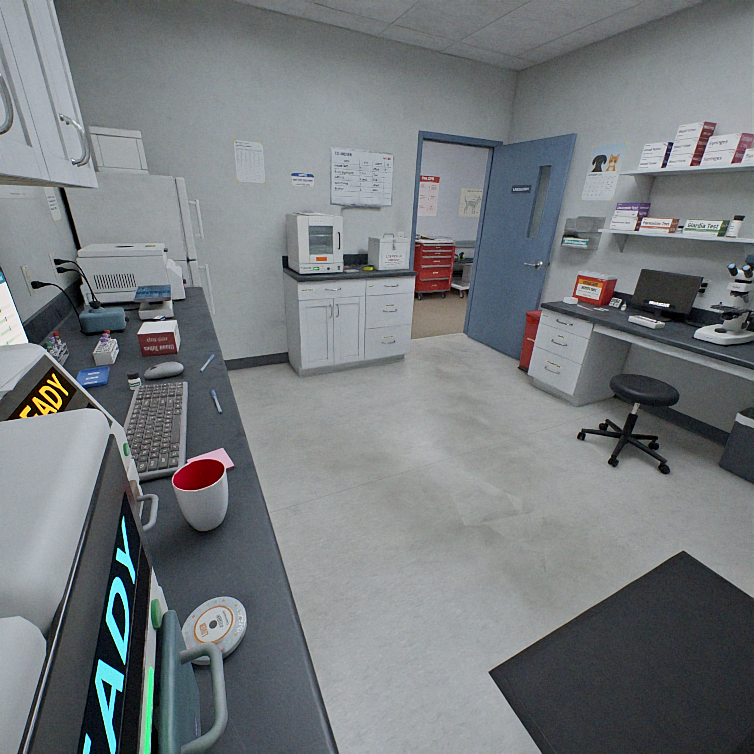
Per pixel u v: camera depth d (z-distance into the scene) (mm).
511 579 1566
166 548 598
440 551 1683
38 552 158
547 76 3283
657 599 1494
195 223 2870
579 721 1127
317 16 2629
